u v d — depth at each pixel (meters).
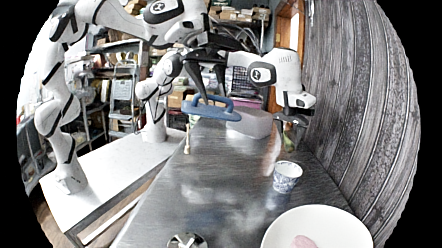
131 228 0.269
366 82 0.345
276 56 0.440
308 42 0.784
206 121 0.955
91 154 0.778
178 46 1.936
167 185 0.421
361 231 0.212
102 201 0.496
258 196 0.409
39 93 1.064
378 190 0.248
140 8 1.830
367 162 0.326
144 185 1.611
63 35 0.284
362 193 0.317
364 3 0.226
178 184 0.431
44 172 0.921
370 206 0.261
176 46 1.937
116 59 2.165
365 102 0.356
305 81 0.853
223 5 1.728
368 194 0.287
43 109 0.321
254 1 2.005
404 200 0.113
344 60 0.458
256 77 0.499
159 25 0.340
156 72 0.813
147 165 0.782
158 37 0.394
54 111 0.371
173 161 0.536
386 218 0.170
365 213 0.272
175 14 0.333
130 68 2.569
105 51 2.487
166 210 0.338
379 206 0.222
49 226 0.604
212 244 0.267
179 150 0.611
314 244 0.236
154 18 0.322
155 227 0.287
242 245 0.267
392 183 0.197
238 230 0.304
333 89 0.554
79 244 0.336
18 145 0.650
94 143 2.269
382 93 0.271
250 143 0.722
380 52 0.247
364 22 0.280
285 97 0.469
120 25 0.390
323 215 0.299
